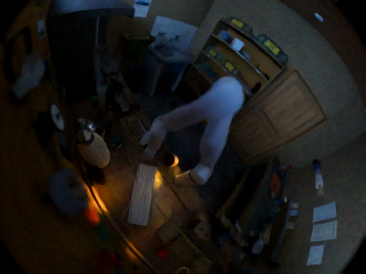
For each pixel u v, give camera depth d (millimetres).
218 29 1330
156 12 1071
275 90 1405
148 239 547
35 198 84
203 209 779
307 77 865
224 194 1927
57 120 203
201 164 581
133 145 798
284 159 1634
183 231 650
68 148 403
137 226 565
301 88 1043
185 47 2123
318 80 735
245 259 646
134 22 1071
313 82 817
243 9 950
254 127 2002
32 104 142
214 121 377
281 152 1651
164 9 1070
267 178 1328
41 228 60
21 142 86
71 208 146
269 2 575
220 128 372
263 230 729
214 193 1862
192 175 562
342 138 615
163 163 830
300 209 812
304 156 1291
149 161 795
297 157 1410
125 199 616
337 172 563
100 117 773
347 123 490
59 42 260
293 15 466
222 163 2232
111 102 827
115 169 673
